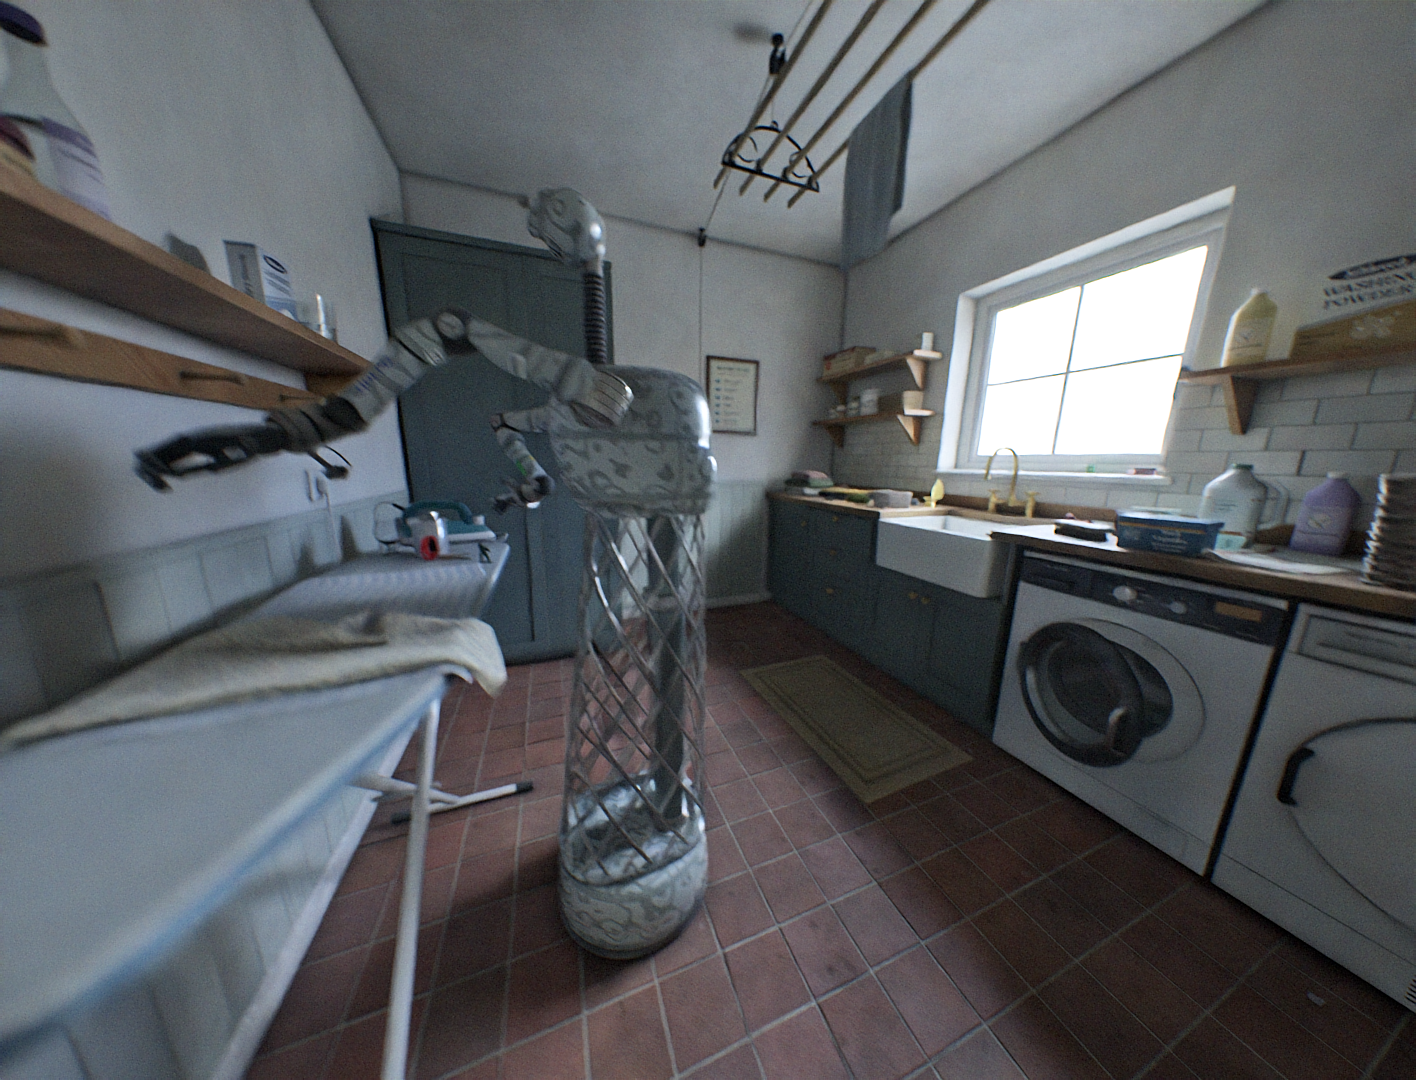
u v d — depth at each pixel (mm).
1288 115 1263
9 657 490
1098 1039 831
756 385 2989
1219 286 1412
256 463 935
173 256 524
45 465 543
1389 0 1106
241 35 980
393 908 1056
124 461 644
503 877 1137
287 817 324
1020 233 1978
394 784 865
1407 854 834
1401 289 1029
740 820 1329
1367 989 915
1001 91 1605
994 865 1187
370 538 1478
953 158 1962
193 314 674
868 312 2920
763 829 1294
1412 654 840
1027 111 1695
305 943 966
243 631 637
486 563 1080
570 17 1354
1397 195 1112
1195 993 905
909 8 1315
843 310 3147
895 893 1107
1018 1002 888
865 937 1004
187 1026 679
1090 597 1365
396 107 1712
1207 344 1445
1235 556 1125
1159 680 1506
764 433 3108
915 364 2446
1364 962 916
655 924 951
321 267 1276
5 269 515
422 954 959
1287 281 1283
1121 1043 825
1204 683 1117
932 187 2171
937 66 1507
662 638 903
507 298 1908
